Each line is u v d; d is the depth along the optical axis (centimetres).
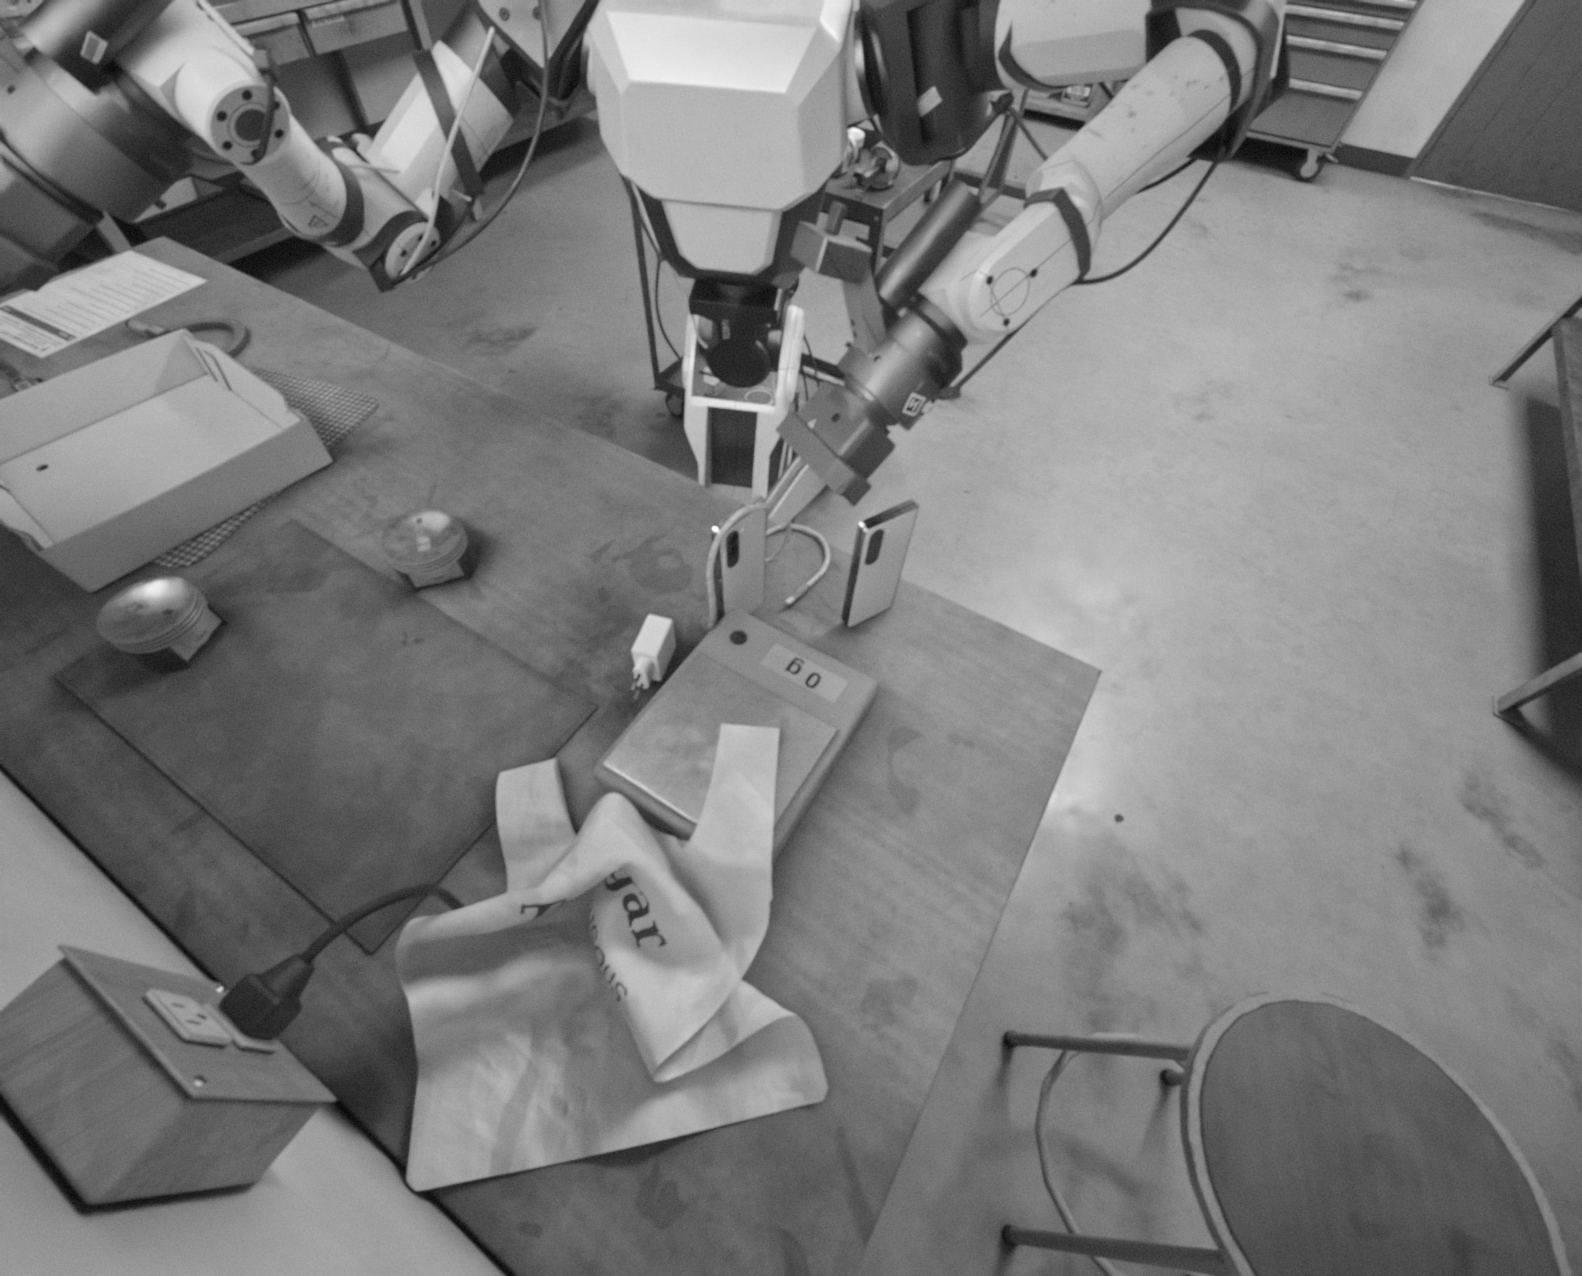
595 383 253.5
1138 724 172.2
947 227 50.7
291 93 301.9
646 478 88.9
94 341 104.6
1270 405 255.0
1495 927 144.7
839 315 286.1
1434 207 365.9
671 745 59.8
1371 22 324.9
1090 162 49.9
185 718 66.3
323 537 81.4
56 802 61.3
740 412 108.1
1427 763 167.5
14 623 72.9
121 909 53.9
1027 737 67.5
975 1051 129.1
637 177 74.7
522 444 92.4
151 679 68.8
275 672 69.7
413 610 74.8
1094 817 157.3
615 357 263.9
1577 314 300.9
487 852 59.6
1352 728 172.9
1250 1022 74.4
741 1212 45.7
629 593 77.3
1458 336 287.5
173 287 114.4
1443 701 178.4
